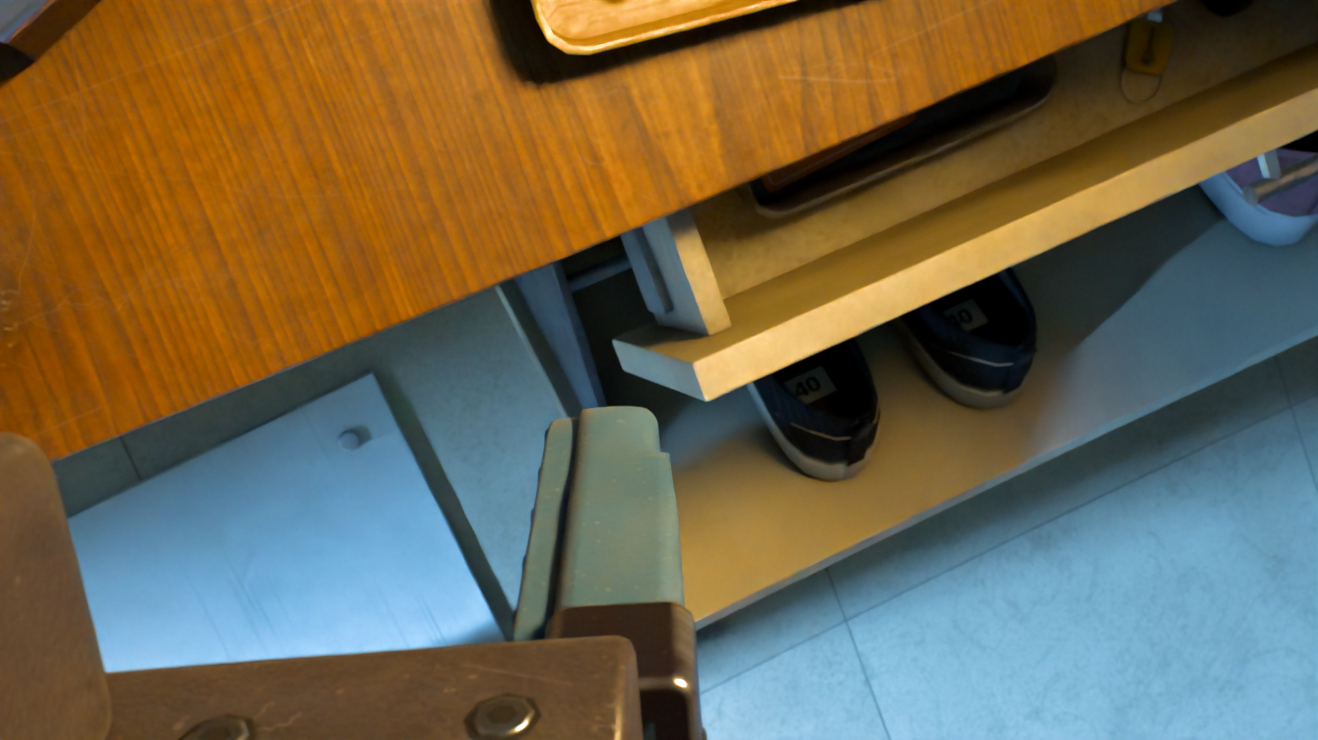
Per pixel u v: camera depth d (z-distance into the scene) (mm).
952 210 707
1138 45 754
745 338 595
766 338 596
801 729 1603
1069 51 747
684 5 542
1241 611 1754
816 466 914
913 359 973
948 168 733
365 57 515
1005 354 903
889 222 727
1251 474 1741
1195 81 769
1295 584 1772
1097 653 1703
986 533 1648
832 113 568
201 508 1385
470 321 1455
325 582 1424
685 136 551
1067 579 1684
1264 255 1017
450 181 527
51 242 492
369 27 514
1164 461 1706
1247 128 652
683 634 109
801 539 908
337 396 1411
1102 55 752
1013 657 1672
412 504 1441
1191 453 1716
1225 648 1752
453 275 530
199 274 505
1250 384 1730
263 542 1404
